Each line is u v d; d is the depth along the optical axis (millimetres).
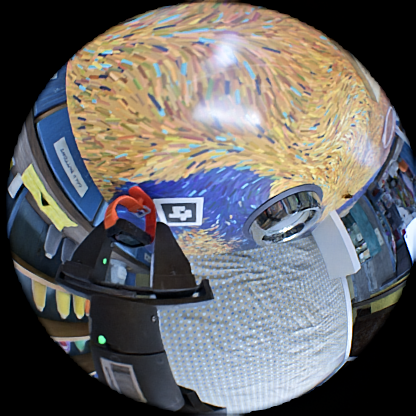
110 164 97
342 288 249
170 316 228
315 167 133
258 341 183
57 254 155
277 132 96
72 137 97
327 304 222
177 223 203
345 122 63
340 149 101
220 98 70
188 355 147
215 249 334
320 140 97
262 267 350
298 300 263
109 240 96
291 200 171
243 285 310
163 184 135
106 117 58
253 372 93
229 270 339
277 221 182
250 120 87
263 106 75
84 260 57
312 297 261
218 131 95
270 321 227
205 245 299
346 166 127
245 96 69
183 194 152
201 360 138
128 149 91
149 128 81
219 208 185
